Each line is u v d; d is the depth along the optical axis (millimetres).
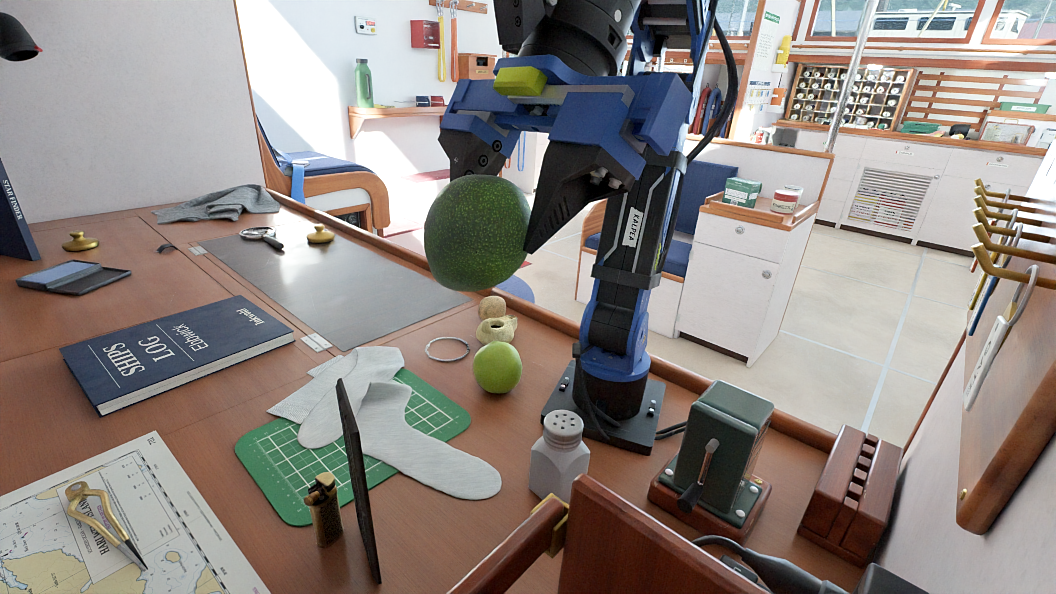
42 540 431
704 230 2242
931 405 507
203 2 1327
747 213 2086
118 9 1203
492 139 325
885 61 3961
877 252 4036
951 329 2789
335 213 2347
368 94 2713
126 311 824
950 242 4077
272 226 1273
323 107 2677
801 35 4305
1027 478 201
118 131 1282
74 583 398
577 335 810
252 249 1112
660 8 470
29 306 823
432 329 820
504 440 584
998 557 196
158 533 445
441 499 500
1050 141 3614
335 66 2652
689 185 2623
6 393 614
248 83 1474
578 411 616
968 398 219
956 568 237
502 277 283
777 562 282
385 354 727
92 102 1224
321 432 574
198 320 769
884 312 2958
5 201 940
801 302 3033
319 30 2528
